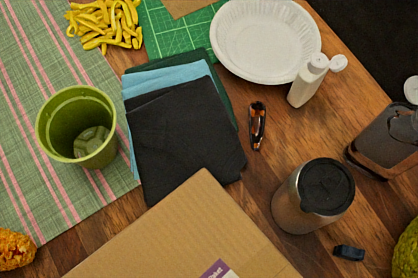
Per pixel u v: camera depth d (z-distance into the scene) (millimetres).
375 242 428
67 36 533
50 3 559
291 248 425
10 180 446
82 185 447
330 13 1628
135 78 486
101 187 447
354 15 1630
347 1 1662
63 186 446
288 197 349
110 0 547
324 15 1622
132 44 531
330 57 530
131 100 467
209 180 312
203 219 299
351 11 1639
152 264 284
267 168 463
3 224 424
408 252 344
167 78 482
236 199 447
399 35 1596
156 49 525
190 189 309
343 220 439
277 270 284
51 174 451
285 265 286
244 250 290
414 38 1593
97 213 436
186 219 299
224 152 453
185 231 295
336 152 473
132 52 525
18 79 503
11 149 462
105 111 427
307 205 324
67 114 430
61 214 432
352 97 505
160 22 544
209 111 462
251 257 288
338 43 541
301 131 483
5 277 401
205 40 533
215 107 462
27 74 507
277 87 508
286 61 522
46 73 508
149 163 450
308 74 430
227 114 461
